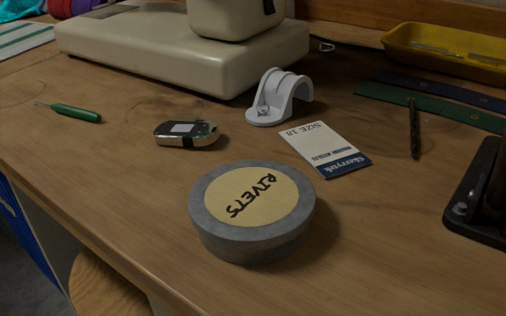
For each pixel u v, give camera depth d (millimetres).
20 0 1025
